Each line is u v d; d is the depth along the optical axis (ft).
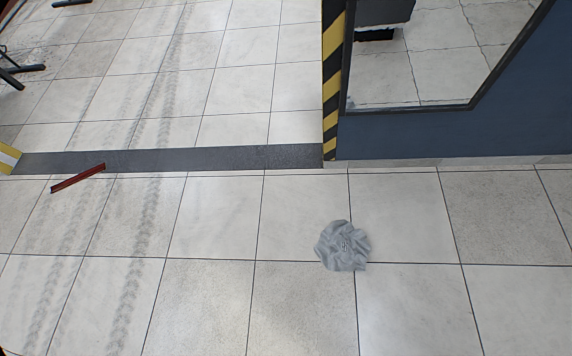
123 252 3.638
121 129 4.772
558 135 2.962
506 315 2.795
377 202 3.556
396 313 2.919
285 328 2.976
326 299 3.068
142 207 3.944
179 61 5.518
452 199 3.454
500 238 3.161
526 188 3.409
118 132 4.745
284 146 4.169
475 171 3.607
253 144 4.259
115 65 5.712
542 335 2.677
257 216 3.662
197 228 3.680
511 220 3.244
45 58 6.164
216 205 3.816
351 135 3.104
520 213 3.271
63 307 3.378
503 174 3.534
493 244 3.139
